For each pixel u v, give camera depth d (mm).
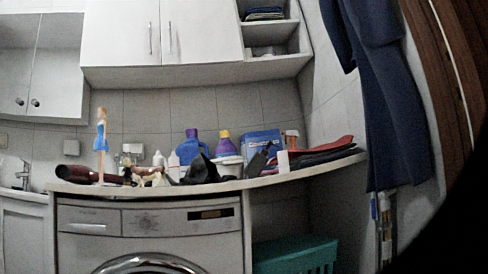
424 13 647
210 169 961
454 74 514
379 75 772
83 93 1511
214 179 939
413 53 695
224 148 1316
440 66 557
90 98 1628
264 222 1199
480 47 1181
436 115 545
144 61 1415
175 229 775
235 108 1573
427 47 619
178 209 815
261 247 888
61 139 1492
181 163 1269
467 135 412
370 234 670
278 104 1568
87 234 777
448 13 622
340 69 1160
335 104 1178
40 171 1382
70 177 887
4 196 931
